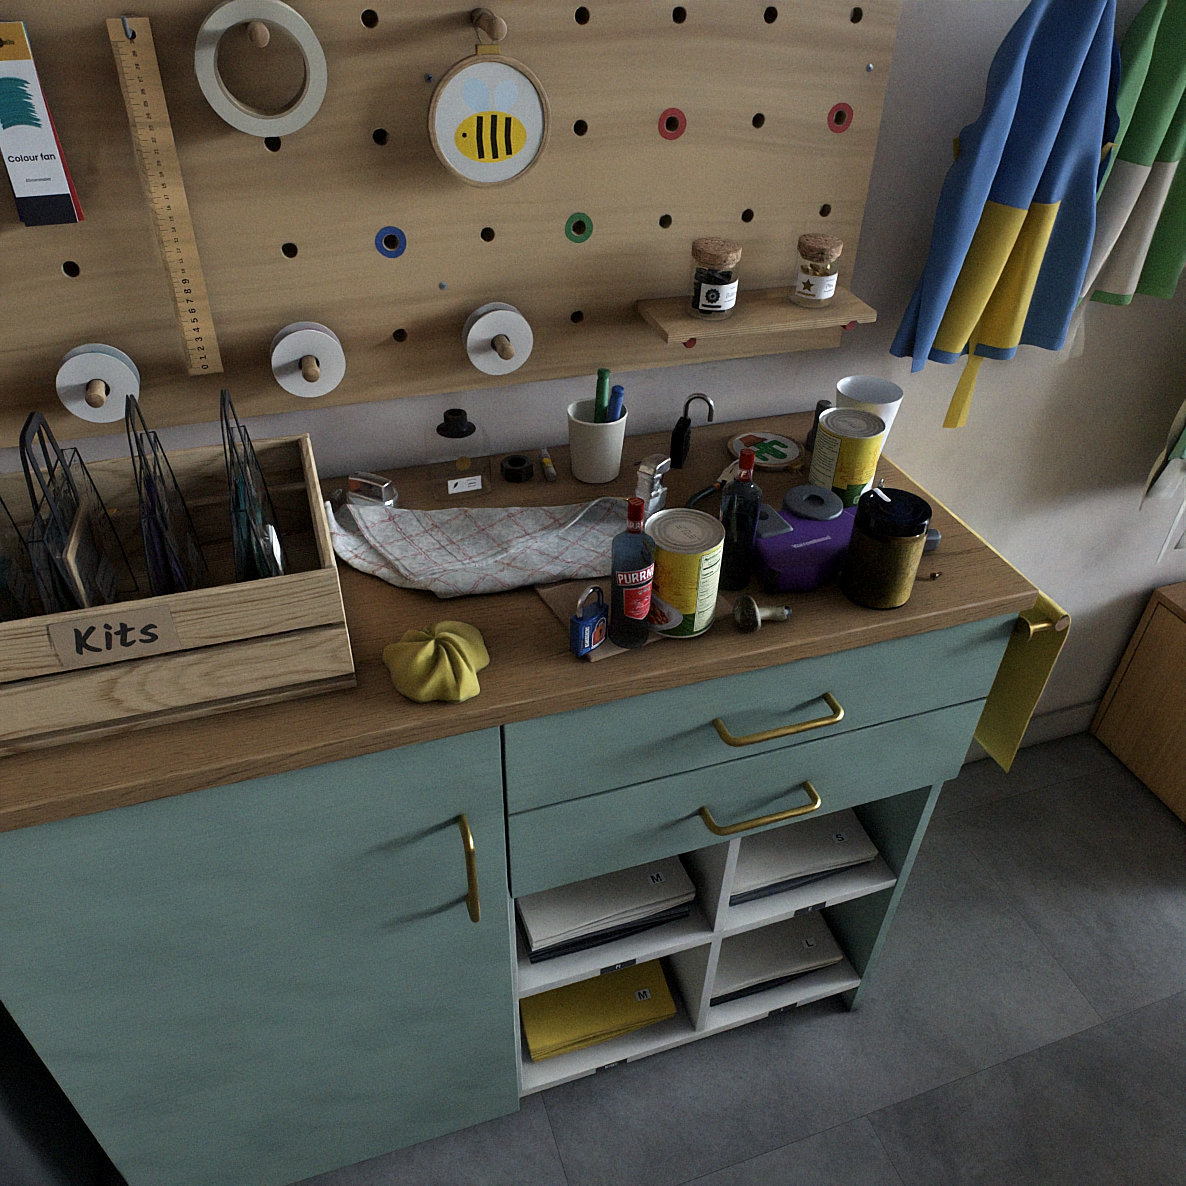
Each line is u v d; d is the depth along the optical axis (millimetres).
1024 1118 1439
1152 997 1603
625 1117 1431
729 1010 1470
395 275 1014
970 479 1540
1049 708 2034
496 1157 1380
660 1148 1396
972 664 1069
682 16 962
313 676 844
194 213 916
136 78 813
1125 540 1773
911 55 1093
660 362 1183
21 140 810
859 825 1373
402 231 990
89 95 832
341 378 1019
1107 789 1981
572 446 1151
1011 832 1885
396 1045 1146
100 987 914
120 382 945
